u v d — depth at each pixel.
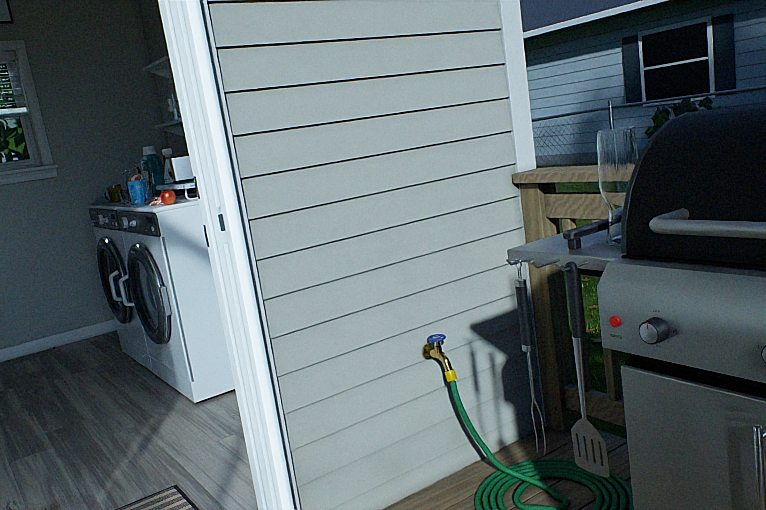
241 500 2.426
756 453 1.072
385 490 2.246
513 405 2.543
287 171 1.969
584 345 2.440
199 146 1.880
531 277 2.515
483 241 2.407
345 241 2.094
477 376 2.438
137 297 3.703
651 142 1.295
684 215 1.163
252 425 2.038
